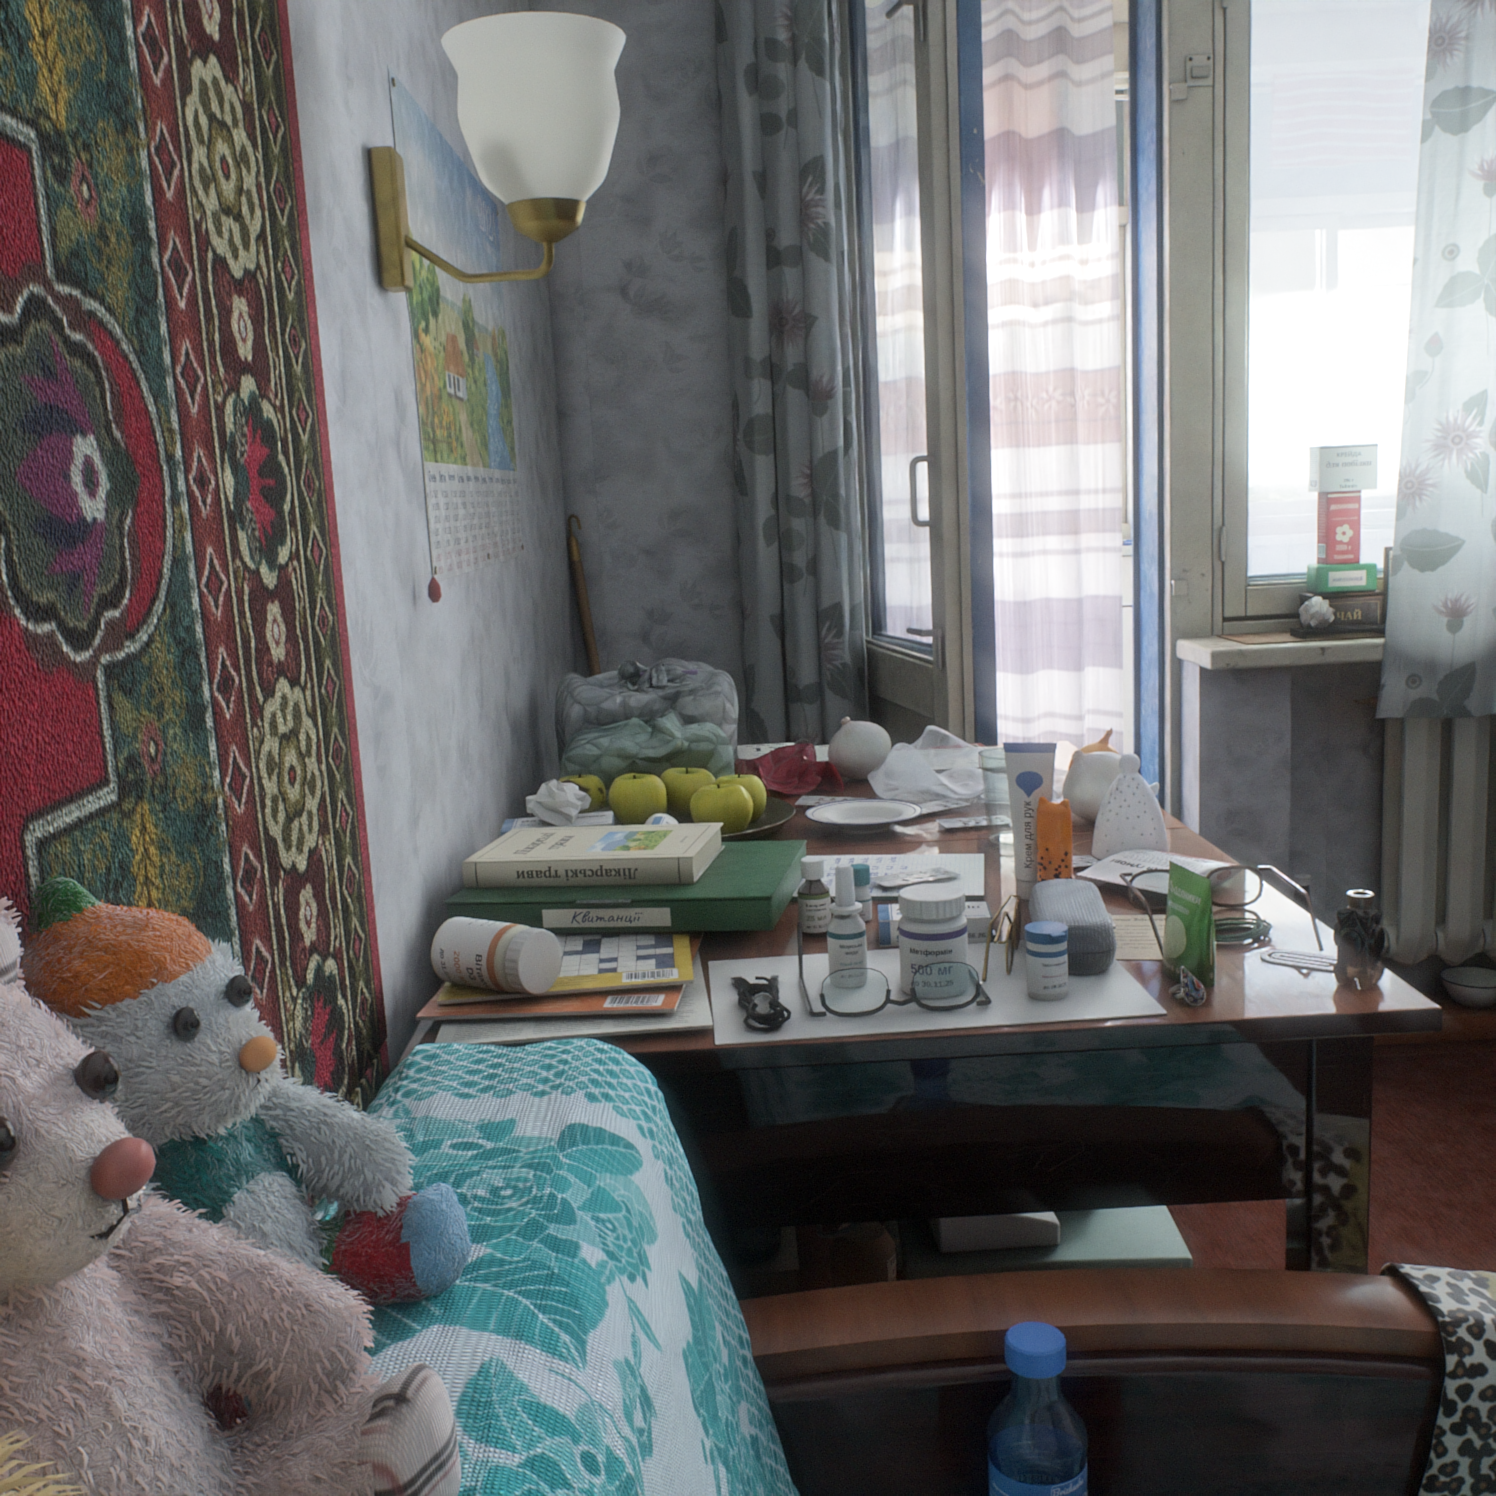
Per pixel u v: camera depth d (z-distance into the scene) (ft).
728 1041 3.652
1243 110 9.250
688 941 4.322
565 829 5.062
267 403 3.105
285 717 3.106
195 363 2.684
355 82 4.200
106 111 2.327
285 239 3.290
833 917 3.990
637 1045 3.668
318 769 3.326
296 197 3.388
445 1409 1.582
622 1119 2.743
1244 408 9.567
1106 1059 3.778
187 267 2.670
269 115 3.219
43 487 2.029
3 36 1.977
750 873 4.619
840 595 8.757
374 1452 1.510
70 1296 1.385
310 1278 1.602
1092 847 5.266
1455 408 8.763
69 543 2.103
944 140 7.250
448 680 5.117
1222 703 9.502
